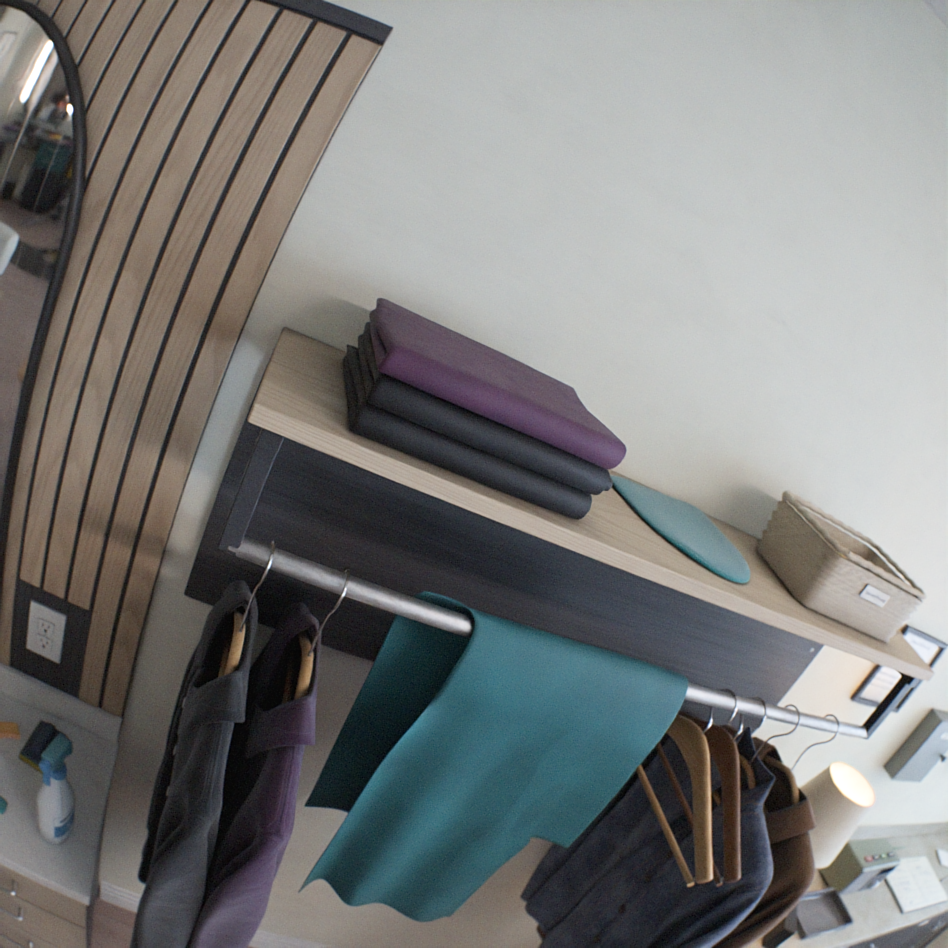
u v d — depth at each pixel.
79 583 1.027
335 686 1.221
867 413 1.158
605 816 1.350
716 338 1.052
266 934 1.587
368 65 0.787
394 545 1.098
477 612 0.863
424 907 1.056
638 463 1.123
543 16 0.809
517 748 0.931
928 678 1.075
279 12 0.736
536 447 0.772
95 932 1.334
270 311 0.932
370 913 1.583
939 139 0.944
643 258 0.982
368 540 1.087
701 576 0.883
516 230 0.939
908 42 0.856
